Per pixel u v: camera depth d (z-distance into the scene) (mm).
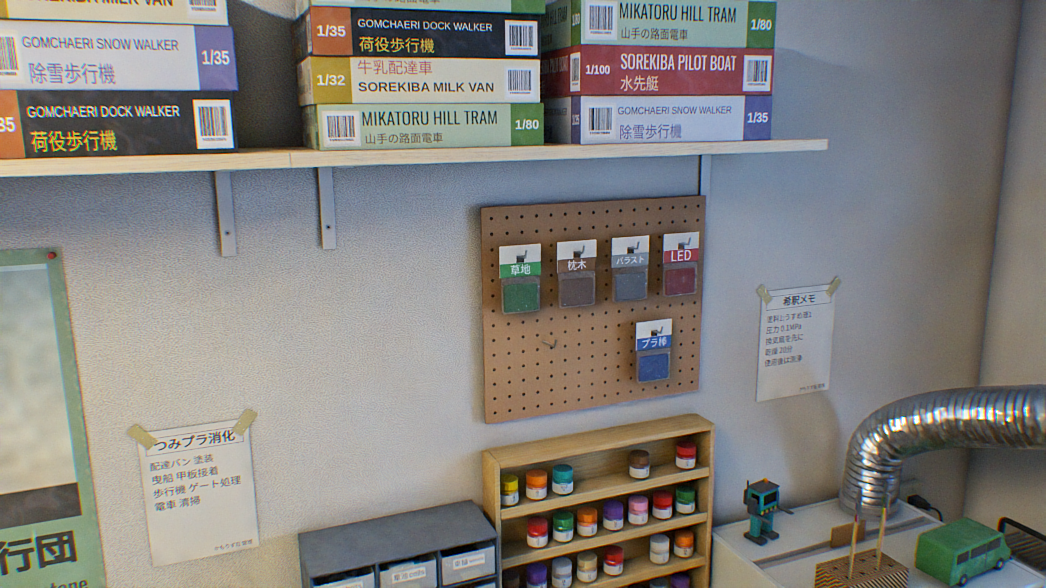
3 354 1036
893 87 1521
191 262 1104
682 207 1374
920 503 1702
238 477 1184
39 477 1081
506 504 1317
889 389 1676
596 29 1038
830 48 1447
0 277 1018
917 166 1584
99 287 1066
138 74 853
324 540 1203
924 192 1605
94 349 1079
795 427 1595
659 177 1363
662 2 1065
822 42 1438
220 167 891
